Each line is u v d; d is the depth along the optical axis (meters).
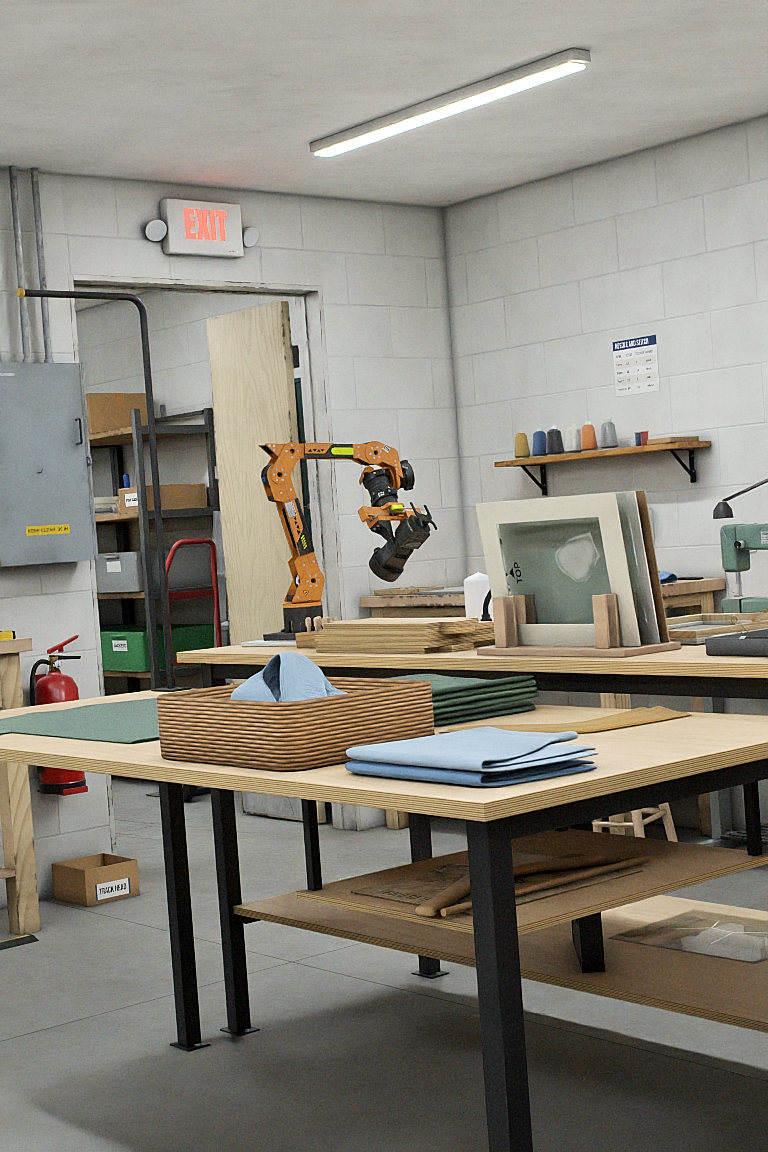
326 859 6.060
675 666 2.845
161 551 3.904
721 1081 3.436
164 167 5.846
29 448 5.585
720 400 5.932
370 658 3.460
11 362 5.551
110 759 2.718
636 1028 3.826
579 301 6.405
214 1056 3.841
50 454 5.633
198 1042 3.932
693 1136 3.148
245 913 3.959
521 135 5.745
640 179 6.136
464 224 6.853
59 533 5.647
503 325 6.724
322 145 5.579
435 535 6.881
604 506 3.023
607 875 2.458
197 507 8.284
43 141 5.357
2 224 5.684
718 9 4.453
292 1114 3.421
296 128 5.420
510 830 2.127
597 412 6.376
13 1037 4.109
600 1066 3.581
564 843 2.736
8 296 5.691
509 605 3.251
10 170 5.658
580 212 6.369
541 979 3.218
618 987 3.084
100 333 9.050
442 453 6.916
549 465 6.586
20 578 5.694
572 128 5.696
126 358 8.870
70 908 5.541
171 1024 4.121
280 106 5.129
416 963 4.530
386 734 2.522
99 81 4.716
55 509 5.640
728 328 5.883
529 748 2.263
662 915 3.605
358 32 4.426
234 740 2.509
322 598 6.633
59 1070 3.821
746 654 2.843
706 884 5.229
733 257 5.845
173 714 2.631
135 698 3.776
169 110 5.083
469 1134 3.239
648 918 3.588
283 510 4.068
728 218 5.850
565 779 2.177
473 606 3.902
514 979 2.125
